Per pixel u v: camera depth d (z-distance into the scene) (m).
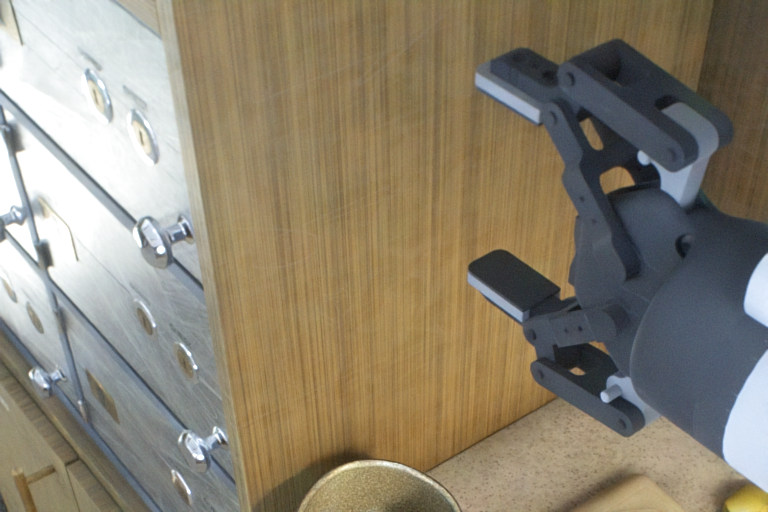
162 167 0.764
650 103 0.407
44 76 0.865
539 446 1.016
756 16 0.834
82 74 0.802
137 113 0.753
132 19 0.695
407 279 0.839
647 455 1.008
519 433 1.026
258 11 0.636
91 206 0.917
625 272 0.437
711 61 0.884
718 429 0.411
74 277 1.047
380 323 0.850
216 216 0.702
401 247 0.815
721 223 0.419
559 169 0.867
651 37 0.840
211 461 0.968
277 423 0.848
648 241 0.432
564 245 0.926
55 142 0.918
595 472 0.996
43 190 1.000
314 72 0.682
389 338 0.866
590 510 0.942
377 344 0.862
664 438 1.021
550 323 0.492
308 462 0.897
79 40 0.777
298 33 0.660
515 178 0.844
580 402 0.512
